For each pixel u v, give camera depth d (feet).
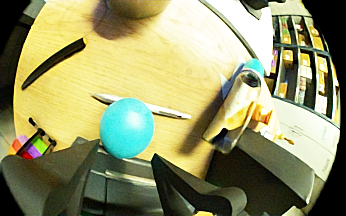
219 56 0.519
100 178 0.282
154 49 0.415
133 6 0.246
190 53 0.467
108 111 0.301
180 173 0.213
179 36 0.425
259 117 0.701
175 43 0.431
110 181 0.297
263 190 0.305
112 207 0.212
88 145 0.177
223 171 0.629
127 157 0.338
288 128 2.526
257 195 0.330
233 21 0.601
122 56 0.384
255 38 0.730
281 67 3.244
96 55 0.346
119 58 0.383
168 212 0.178
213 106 0.605
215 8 0.534
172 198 0.204
